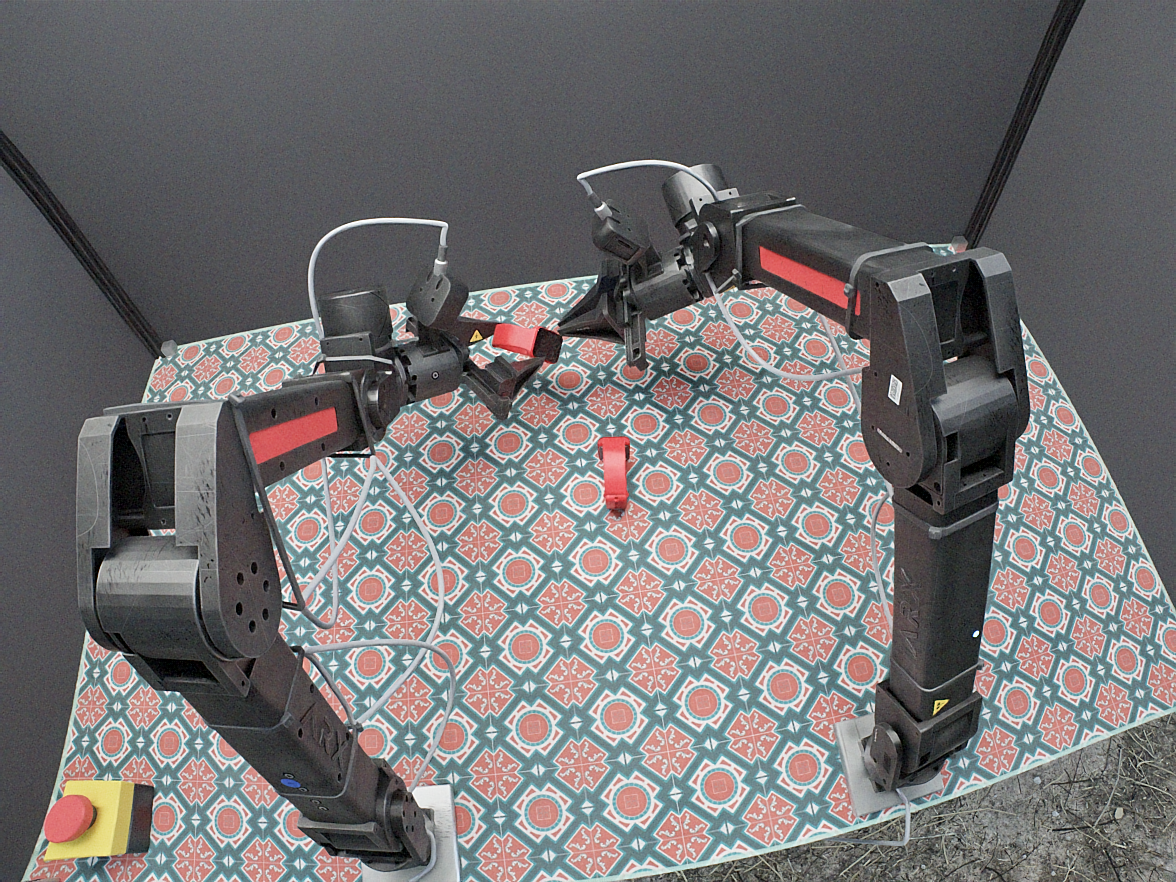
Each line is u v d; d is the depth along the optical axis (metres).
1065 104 0.628
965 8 0.583
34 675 0.514
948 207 0.844
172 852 0.478
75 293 0.659
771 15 0.591
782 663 0.581
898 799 0.491
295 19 0.520
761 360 0.520
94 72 0.505
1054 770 1.095
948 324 0.322
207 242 0.717
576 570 0.644
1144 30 0.502
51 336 0.612
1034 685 0.543
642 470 0.706
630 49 0.612
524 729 0.557
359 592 0.637
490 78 0.619
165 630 0.231
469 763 0.540
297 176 0.672
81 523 0.238
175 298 0.778
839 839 0.639
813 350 0.793
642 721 0.558
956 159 0.770
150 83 0.531
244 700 0.272
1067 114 0.630
